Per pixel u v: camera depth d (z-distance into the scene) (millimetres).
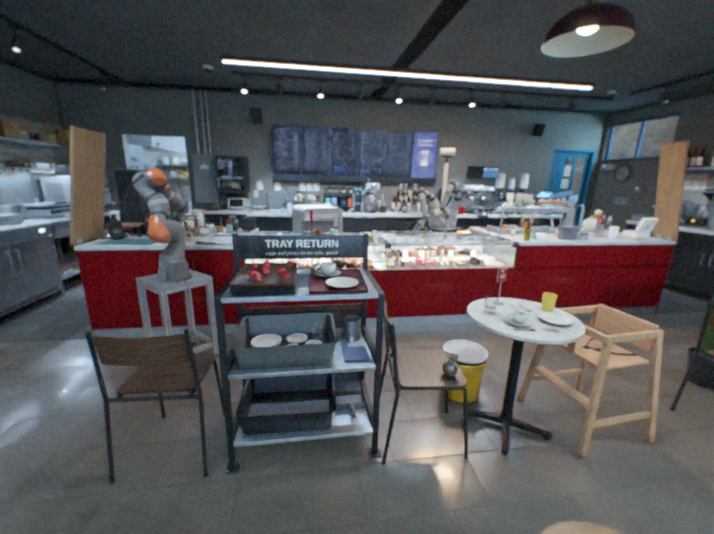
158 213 2416
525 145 6341
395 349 1609
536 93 4973
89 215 2960
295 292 1581
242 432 1753
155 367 1808
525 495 1610
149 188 2463
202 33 3187
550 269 3566
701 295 4479
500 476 1712
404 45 3361
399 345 3055
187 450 1830
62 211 4395
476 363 2415
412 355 1993
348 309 2088
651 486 1674
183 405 2188
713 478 1729
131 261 2905
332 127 5609
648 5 2518
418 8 2638
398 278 3326
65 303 3866
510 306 2022
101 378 1529
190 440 1900
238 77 4559
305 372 1634
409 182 6086
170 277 2491
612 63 3725
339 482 1658
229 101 5405
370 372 2614
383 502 1559
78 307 3761
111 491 1583
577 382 2404
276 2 2596
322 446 1878
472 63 3823
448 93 5134
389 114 5828
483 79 4238
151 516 1471
